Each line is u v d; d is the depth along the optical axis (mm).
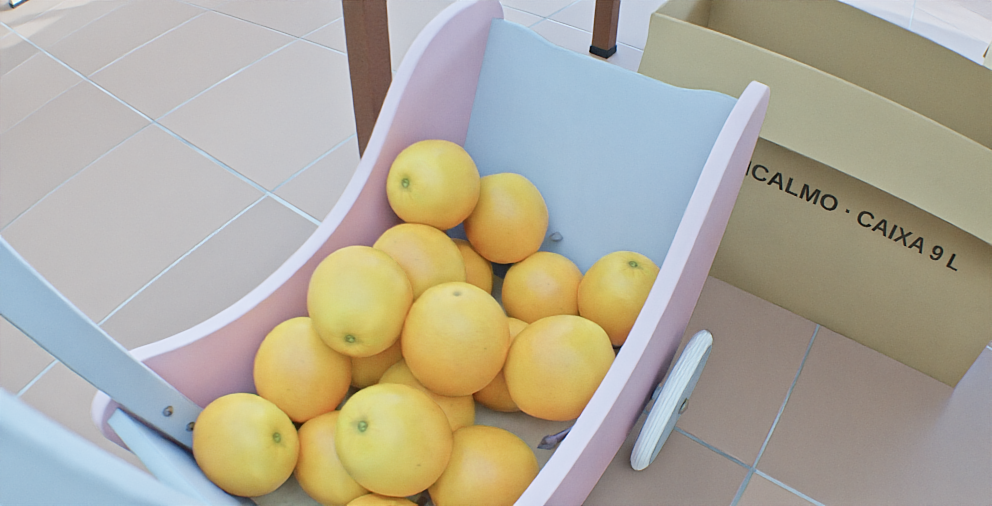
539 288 473
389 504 353
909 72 602
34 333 244
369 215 469
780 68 486
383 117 446
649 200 471
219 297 636
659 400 442
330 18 1100
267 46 1028
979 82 552
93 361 283
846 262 564
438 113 488
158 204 738
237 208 733
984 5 1556
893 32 587
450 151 445
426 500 412
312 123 857
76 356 272
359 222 462
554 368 372
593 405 353
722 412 554
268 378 384
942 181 439
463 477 365
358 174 451
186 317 616
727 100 419
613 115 466
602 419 348
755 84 389
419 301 384
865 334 597
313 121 860
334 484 370
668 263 366
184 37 1077
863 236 537
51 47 1114
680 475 512
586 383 374
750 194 584
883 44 603
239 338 399
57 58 1069
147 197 748
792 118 491
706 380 579
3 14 1342
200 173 780
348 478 371
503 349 381
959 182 432
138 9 1208
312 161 797
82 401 534
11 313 229
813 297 610
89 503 78
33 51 1113
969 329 515
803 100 483
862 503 482
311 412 393
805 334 617
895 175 458
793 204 563
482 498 363
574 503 407
